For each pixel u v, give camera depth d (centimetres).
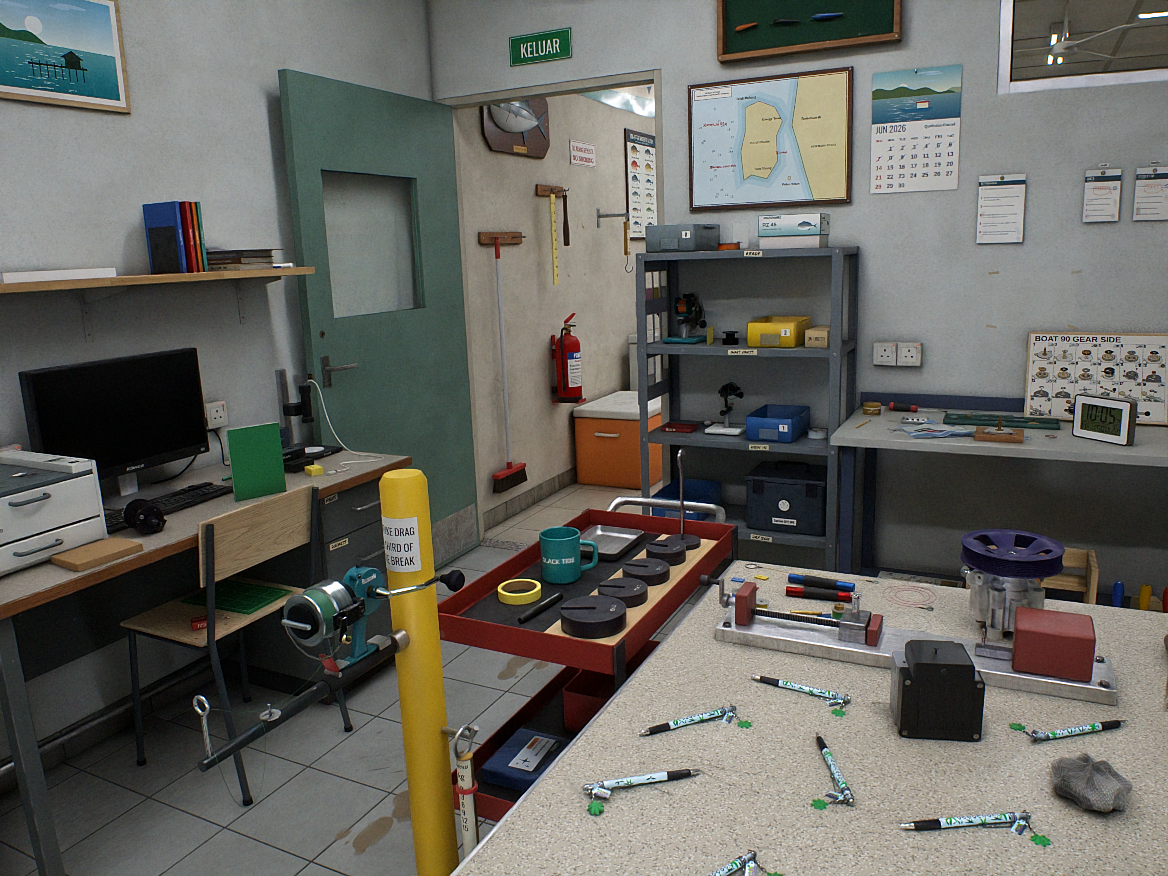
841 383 331.8
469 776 112.3
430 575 109.1
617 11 341.1
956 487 320.4
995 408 307.1
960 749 104.1
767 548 359.2
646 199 609.1
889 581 157.1
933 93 296.5
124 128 254.2
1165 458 235.8
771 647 132.4
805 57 313.3
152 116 262.3
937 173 301.2
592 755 106.3
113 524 221.7
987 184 294.2
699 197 340.3
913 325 315.7
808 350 299.9
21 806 227.2
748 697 118.6
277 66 305.4
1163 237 275.1
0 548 186.8
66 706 248.5
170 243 252.8
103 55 244.9
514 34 362.9
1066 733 105.1
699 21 327.6
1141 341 281.1
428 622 109.5
